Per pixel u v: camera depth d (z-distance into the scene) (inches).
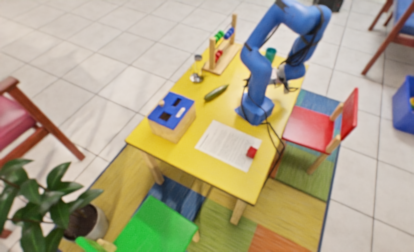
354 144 60.11
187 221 36.90
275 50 46.91
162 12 100.62
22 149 40.78
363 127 63.64
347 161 56.97
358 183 53.47
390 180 54.10
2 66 76.40
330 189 52.28
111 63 78.44
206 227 46.77
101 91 70.13
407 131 62.03
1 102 42.19
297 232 46.52
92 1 105.71
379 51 69.33
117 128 61.72
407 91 61.48
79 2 104.86
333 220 48.27
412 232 47.16
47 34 88.48
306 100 69.24
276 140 36.50
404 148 59.68
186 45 85.65
